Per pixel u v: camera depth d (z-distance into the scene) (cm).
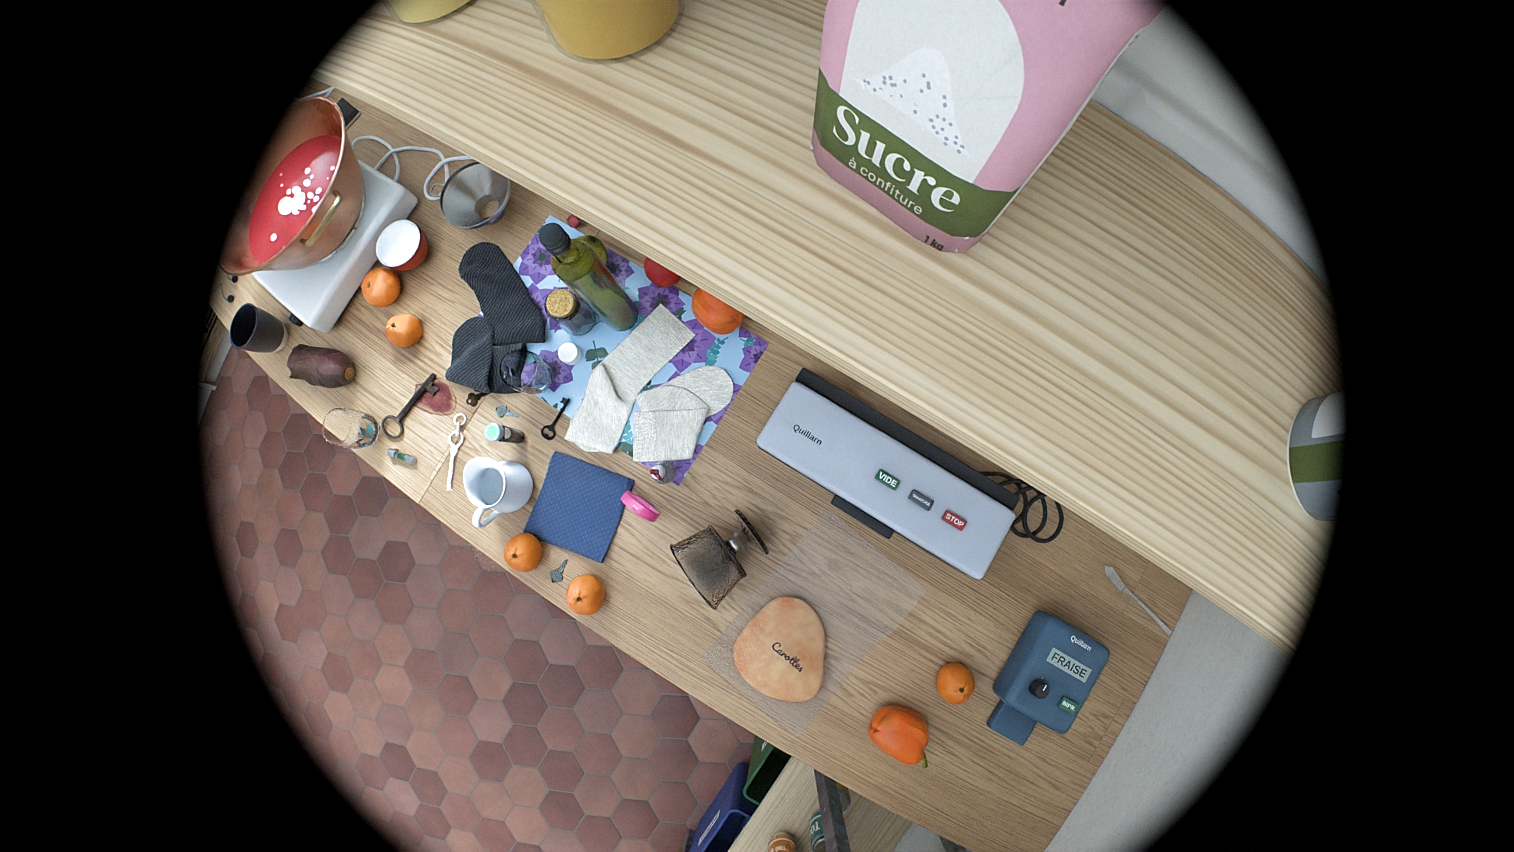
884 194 21.9
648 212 23.9
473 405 80.2
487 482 76.9
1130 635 75.1
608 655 160.2
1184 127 23.0
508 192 78.9
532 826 151.7
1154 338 23.0
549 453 79.3
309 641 159.6
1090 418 22.5
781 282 23.4
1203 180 24.3
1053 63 12.2
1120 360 22.9
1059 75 12.4
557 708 157.8
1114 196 24.1
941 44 13.8
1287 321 23.2
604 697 158.3
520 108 24.8
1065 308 23.2
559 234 54.6
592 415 79.5
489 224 84.8
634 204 24.0
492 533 77.6
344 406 80.4
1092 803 68.7
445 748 155.2
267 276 77.0
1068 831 69.0
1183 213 24.0
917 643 75.3
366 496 167.1
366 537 165.1
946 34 13.4
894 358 22.9
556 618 161.8
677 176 24.2
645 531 77.6
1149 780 61.8
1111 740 72.7
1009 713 71.6
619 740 156.3
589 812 152.8
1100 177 24.2
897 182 20.6
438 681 158.5
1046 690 66.4
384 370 81.3
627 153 24.4
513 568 73.1
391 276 79.8
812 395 72.2
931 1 12.8
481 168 80.7
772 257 23.6
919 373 22.8
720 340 81.7
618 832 151.9
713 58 25.2
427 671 158.9
